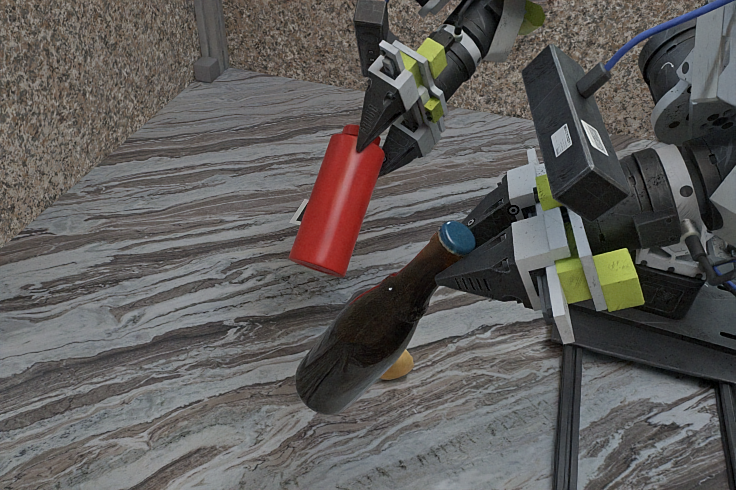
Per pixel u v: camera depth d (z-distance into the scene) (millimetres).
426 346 769
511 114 1206
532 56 1125
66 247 882
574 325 769
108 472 632
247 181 1017
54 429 667
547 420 696
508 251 380
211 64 1253
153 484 624
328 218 613
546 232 374
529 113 1194
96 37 969
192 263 866
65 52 913
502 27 643
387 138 690
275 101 1222
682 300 748
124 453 648
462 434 678
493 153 1108
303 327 785
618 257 366
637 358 734
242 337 770
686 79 363
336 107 1213
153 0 1087
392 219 956
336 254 613
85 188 987
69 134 957
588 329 765
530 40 1109
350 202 619
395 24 1161
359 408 698
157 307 802
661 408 714
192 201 972
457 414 697
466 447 667
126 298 812
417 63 598
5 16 801
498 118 1203
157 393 704
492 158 1096
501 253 384
